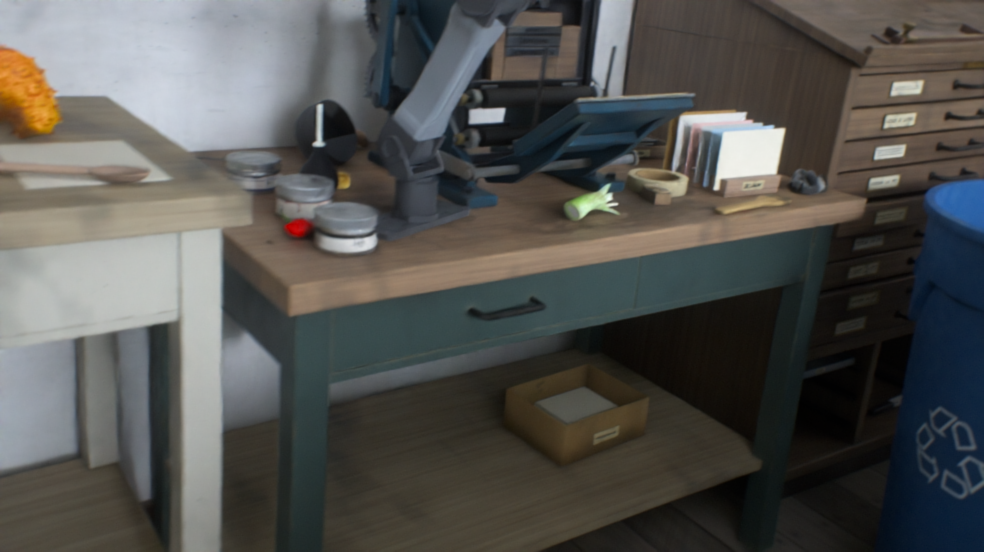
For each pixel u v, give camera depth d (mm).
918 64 1871
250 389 1939
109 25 1583
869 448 2234
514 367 2236
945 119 1987
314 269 1174
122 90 1623
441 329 1318
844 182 1868
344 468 1774
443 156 1505
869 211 1896
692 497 2140
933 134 1986
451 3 1493
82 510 1582
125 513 1579
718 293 1659
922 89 1909
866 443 2220
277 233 1296
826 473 2241
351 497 1688
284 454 1258
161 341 1692
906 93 1885
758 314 2002
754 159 1709
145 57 1628
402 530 1608
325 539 1573
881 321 2104
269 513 1630
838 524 2100
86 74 1586
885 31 1837
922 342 1698
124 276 1104
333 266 1189
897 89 1864
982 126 2102
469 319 1342
